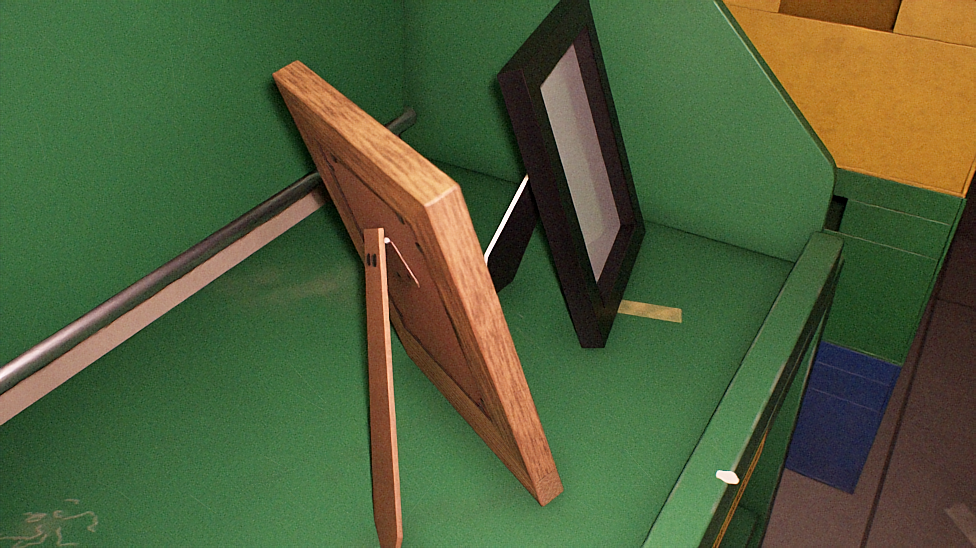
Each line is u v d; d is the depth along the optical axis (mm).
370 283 463
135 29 519
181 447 547
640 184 747
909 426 1142
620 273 661
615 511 502
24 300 520
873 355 916
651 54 679
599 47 657
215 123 606
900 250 841
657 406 573
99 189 539
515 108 530
